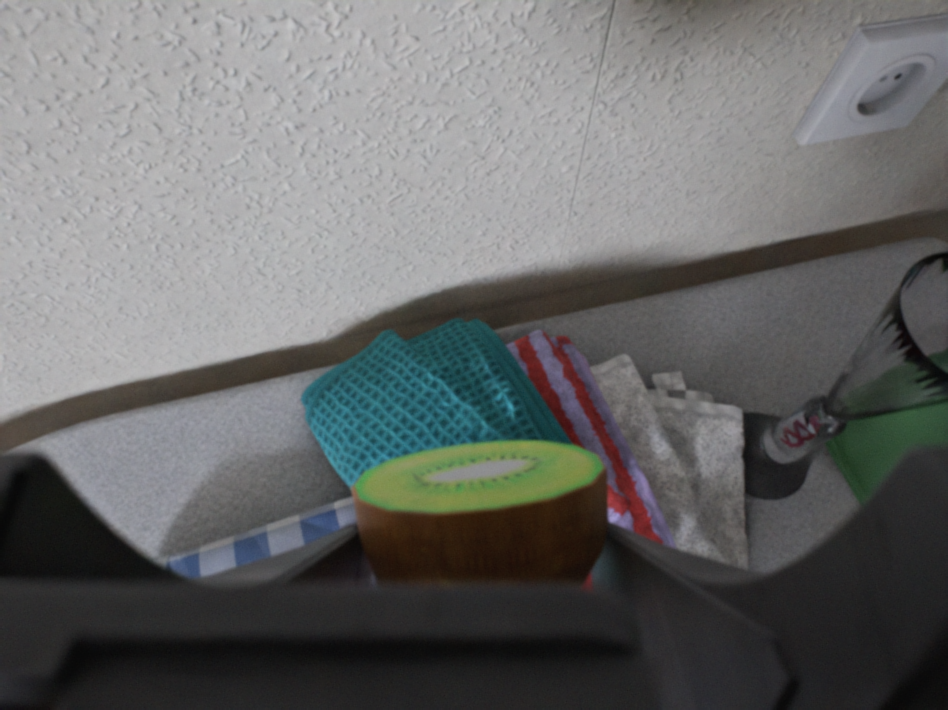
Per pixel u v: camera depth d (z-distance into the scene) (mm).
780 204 490
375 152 333
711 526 412
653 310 502
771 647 63
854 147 441
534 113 336
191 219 343
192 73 264
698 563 97
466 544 112
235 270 394
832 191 491
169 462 446
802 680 59
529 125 343
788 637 61
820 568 56
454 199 385
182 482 441
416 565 115
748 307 504
